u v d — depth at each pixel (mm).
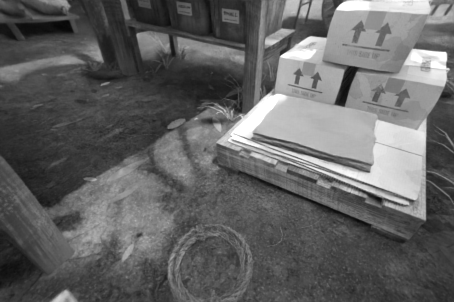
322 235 715
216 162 945
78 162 936
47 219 570
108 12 1341
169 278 591
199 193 826
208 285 607
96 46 1953
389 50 846
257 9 930
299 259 660
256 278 621
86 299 585
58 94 1341
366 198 682
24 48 1836
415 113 900
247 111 1200
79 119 1157
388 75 887
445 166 950
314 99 1049
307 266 646
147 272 629
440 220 767
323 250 681
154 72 1597
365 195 687
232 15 1102
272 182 833
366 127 841
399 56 845
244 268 616
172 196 815
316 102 965
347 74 1023
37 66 1613
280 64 1052
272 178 823
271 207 786
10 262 657
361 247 690
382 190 683
